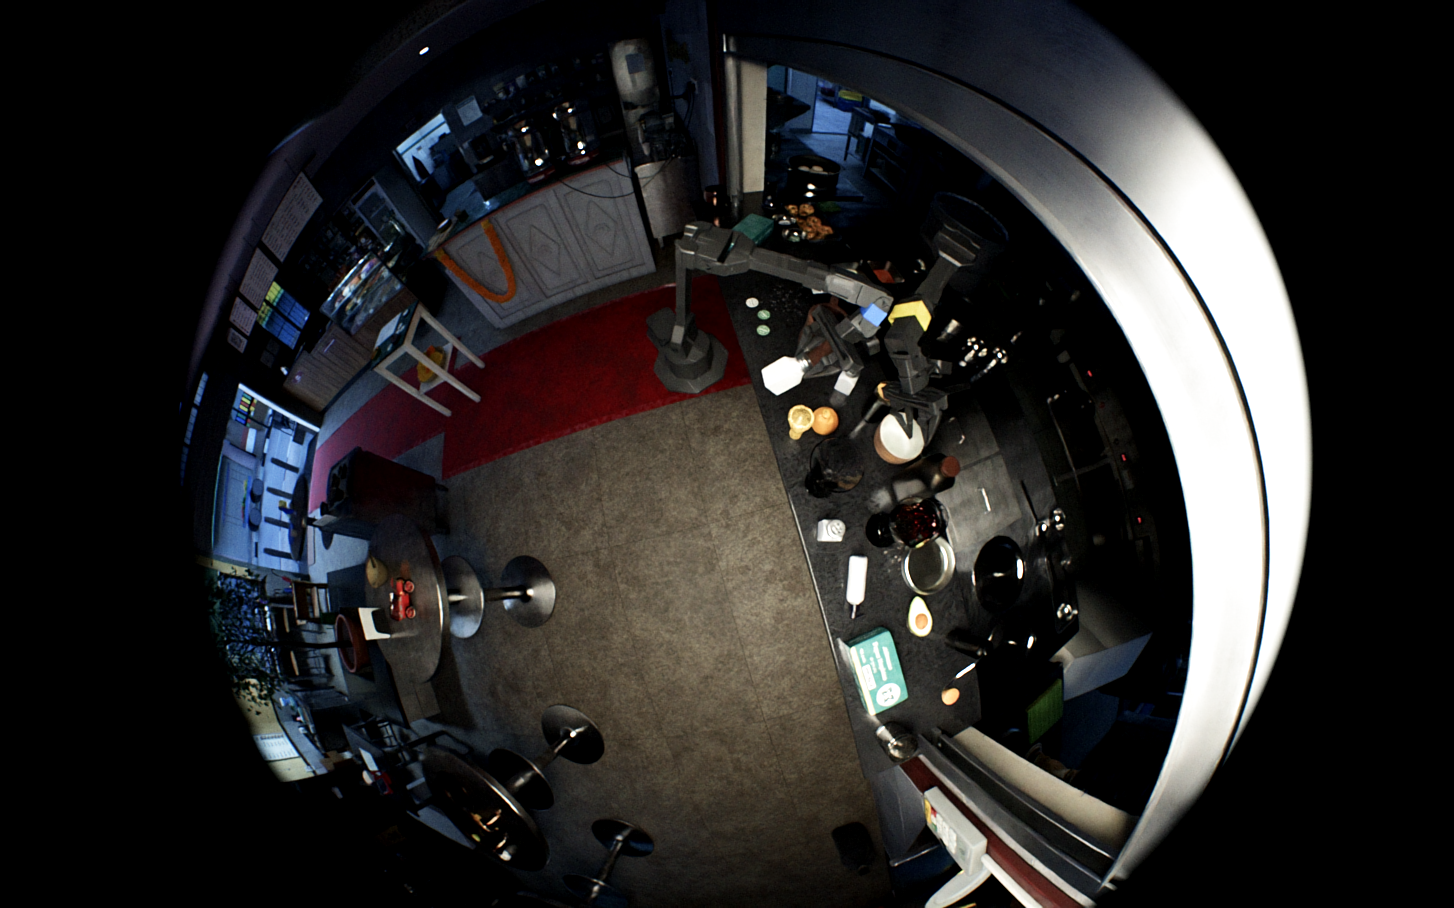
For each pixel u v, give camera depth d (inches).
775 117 37.76
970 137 6.46
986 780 12.69
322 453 77.52
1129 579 42.68
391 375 52.22
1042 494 36.19
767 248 41.06
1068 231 5.17
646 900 31.89
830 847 42.84
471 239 54.01
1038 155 4.40
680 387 33.97
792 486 31.22
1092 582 53.96
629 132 107.23
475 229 52.10
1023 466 37.50
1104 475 62.66
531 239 64.36
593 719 56.24
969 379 41.51
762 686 59.76
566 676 59.32
